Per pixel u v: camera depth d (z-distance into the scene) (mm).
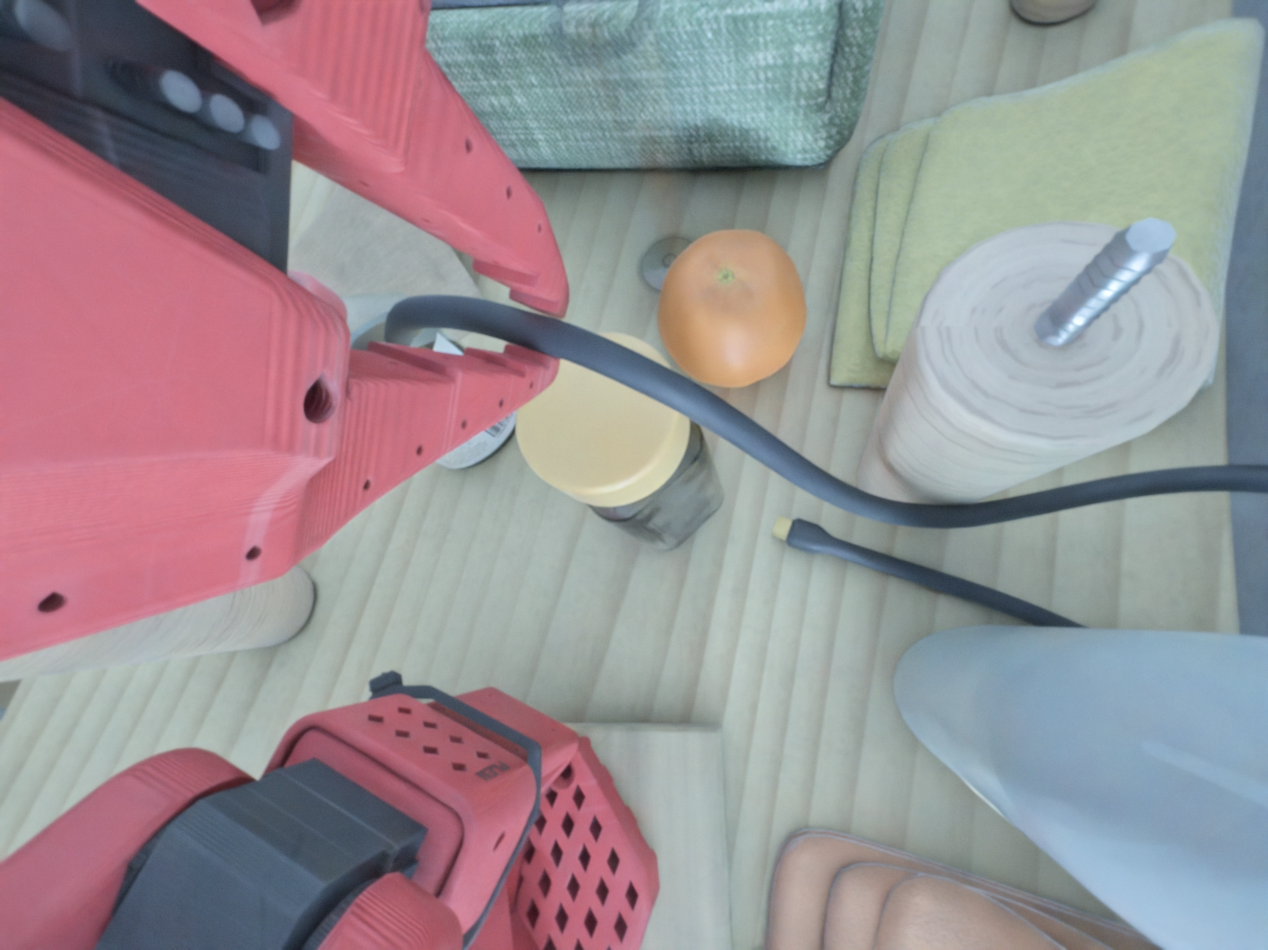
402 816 110
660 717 216
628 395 139
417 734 127
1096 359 103
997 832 186
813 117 220
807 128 225
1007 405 104
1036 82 253
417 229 276
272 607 237
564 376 145
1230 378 238
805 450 232
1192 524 198
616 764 202
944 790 192
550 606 237
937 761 194
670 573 230
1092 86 220
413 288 281
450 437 83
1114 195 208
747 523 229
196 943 87
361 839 100
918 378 114
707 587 225
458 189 70
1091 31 254
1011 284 110
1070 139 219
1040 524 207
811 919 186
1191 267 193
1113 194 208
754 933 193
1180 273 104
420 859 109
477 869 112
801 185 265
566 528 245
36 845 92
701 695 215
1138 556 198
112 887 91
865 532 218
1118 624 194
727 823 202
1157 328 103
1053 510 162
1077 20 257
